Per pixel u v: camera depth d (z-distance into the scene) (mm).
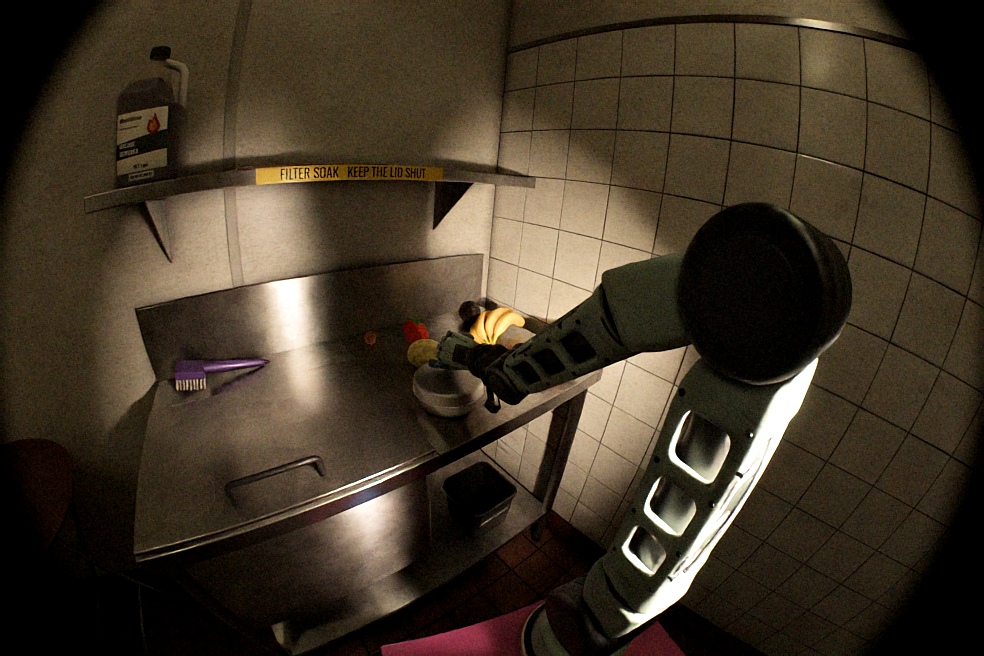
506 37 926
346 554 541
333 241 857
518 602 974
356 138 785
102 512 489
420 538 682
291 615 488
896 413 345
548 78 869
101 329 468
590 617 300
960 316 213
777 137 471
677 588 243
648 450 882
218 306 671
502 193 1136
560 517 1239
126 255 481
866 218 366
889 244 335
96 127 318
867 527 368
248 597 402
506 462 1444
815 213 454
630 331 269
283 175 521
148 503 306
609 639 281
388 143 850
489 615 920
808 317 125
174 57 385
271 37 519
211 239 630
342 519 506
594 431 1031
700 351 194
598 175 842
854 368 430
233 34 454
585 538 1133
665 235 741
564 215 961
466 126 987
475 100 966
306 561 477
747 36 428
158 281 560
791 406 161
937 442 249
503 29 904
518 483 1401
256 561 401
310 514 419
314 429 564
